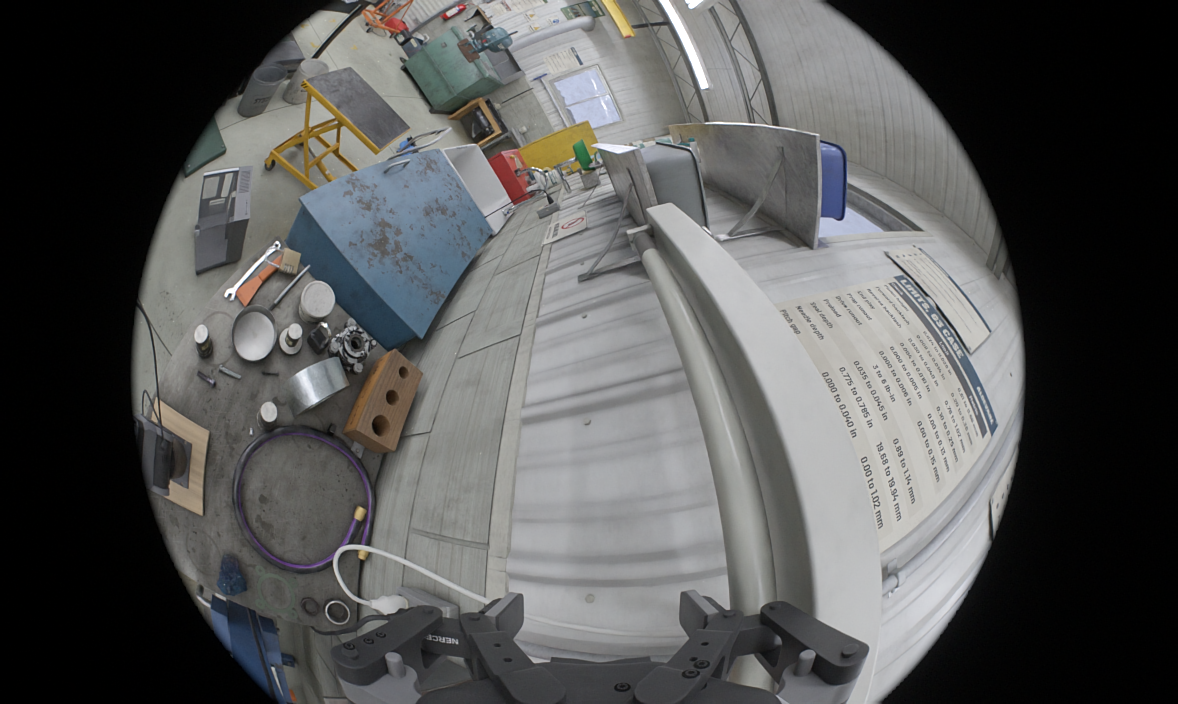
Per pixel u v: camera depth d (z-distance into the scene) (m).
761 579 0.072
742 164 0.437
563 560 0.241
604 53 1.628
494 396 0.449
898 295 0.193
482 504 0.322
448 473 0.382
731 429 0.124
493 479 0.342
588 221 0.844
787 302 0.307
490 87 1.845
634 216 0.623
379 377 0.432
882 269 0.240
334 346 0.361
